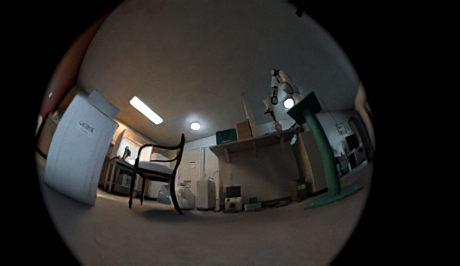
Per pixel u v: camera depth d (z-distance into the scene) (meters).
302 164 1.041
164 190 3.570
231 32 1.044
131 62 1.404
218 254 0.177
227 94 2.399
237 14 0.663
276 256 0.108
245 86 2.136
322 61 0.743
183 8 0.573
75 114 0.249
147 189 3.055
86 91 1.513
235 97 2.463
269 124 3.176
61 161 0.162
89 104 0.335
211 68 1.797
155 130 3.721
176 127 3.602
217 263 0.134
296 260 0.061
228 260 0.143
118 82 1.753
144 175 1.251
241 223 0.501
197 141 4.255
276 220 0.401
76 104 0.243
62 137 0.174
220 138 1.704
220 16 0.753
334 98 1.410
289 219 0.340
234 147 1.548
